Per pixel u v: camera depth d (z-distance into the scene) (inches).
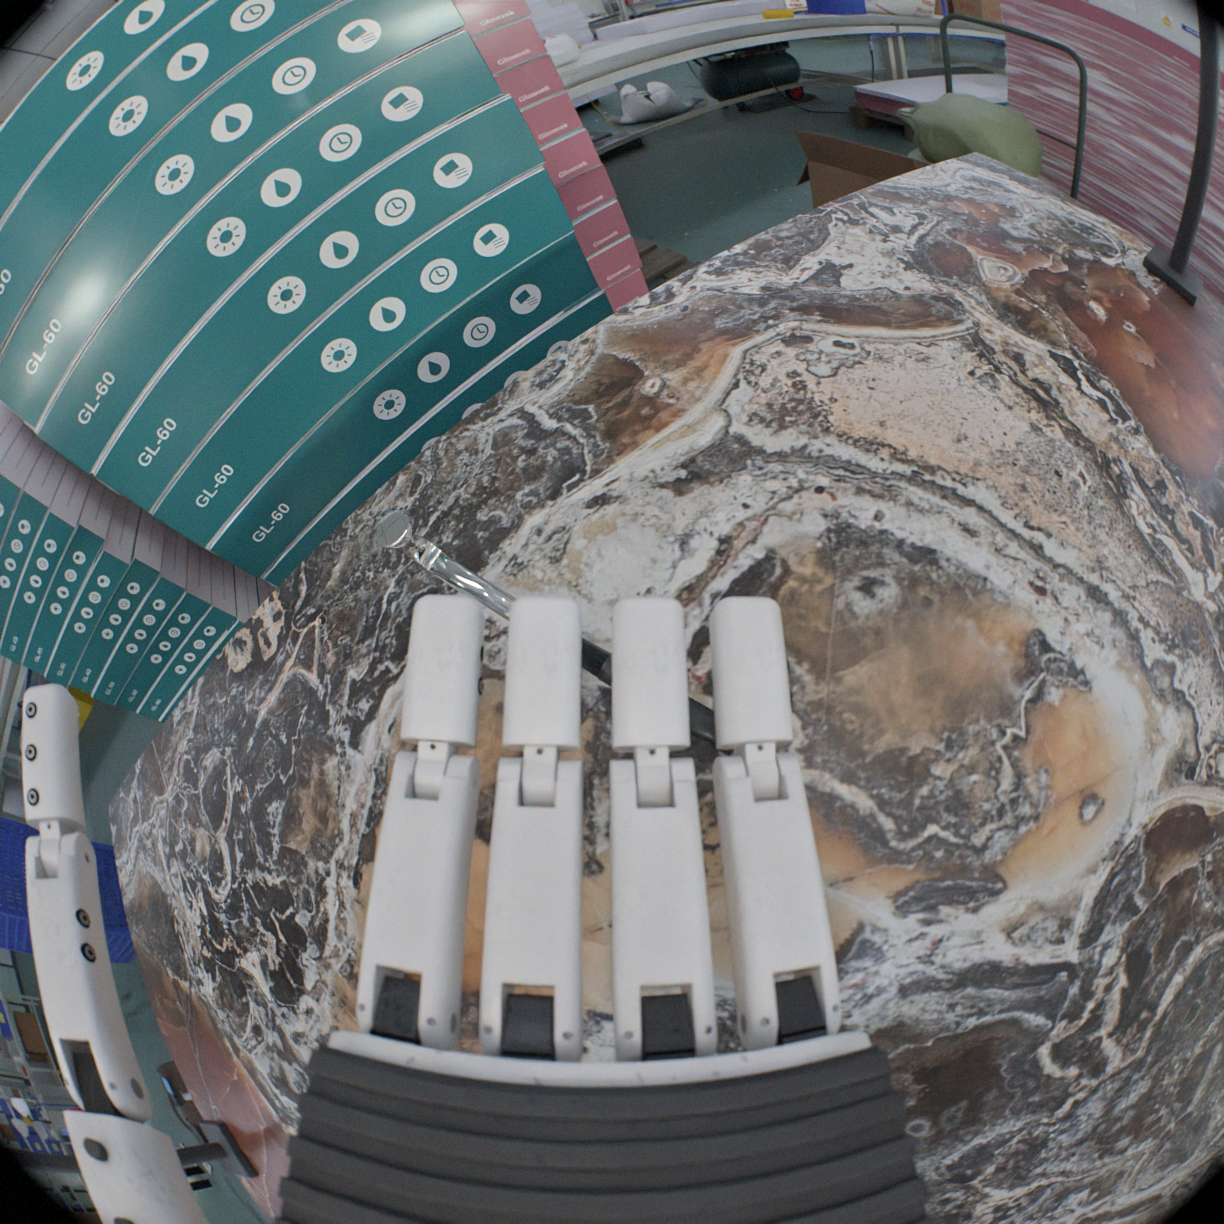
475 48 9.27
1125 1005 3.25
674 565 9.14
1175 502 6.00
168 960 9.33
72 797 1.98
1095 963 4.00
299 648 11.59
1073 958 4.26
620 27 58.47
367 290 14.59
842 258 11.08
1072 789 5.44
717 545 9.02
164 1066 25.28
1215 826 3.71
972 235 10.20
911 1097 4.24
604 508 10.09
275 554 20.03
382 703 10.04
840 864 6.41
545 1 74.32
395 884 2.71
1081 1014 3.66
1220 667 4.65
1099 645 6.02
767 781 3.43
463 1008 7.00
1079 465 7.14
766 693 3.65
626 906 2.74
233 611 41.89
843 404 9.32
